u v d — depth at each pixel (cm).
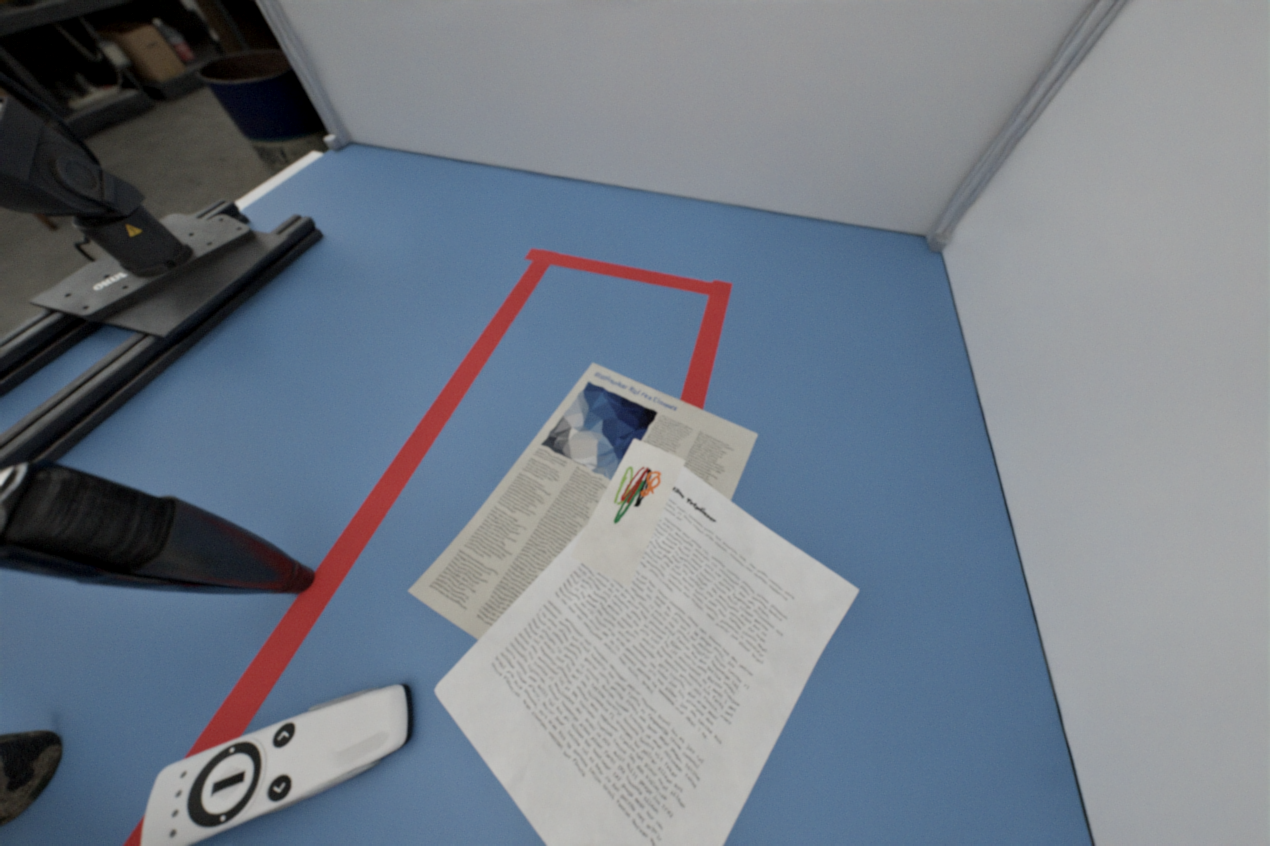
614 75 54.8
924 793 26.3
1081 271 35.6
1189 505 24.5
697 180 63.3
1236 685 20.9
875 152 54.1
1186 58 31.1
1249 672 20.6
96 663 29.3
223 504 36.0
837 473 38.9
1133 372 29.4
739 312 51.1
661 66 52.6
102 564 19.2
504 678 29.2
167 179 219.6
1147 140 32.6
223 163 230.2
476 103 62.6
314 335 47.5
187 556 21.9
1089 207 36.4
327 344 46.7
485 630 30.9
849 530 35.9
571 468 38.6
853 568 34.1
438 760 26.7
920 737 27.9
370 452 39.2
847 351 47.8
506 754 26.9
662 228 60.9
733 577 33.4
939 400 44.0
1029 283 41.2
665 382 44.7
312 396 42.7
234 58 174.5
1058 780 26.8
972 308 49.1
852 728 28.1
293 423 40.8
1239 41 27.8
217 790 23.5
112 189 39.5
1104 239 34.2
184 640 30.2
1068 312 35.9
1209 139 28.2
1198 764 21.6
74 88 260.1
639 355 46.8
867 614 32.1
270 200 63.0
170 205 206.0
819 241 59.9
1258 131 25.6
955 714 28.7
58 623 30.7
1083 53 41.0
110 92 252.8
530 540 34.8
